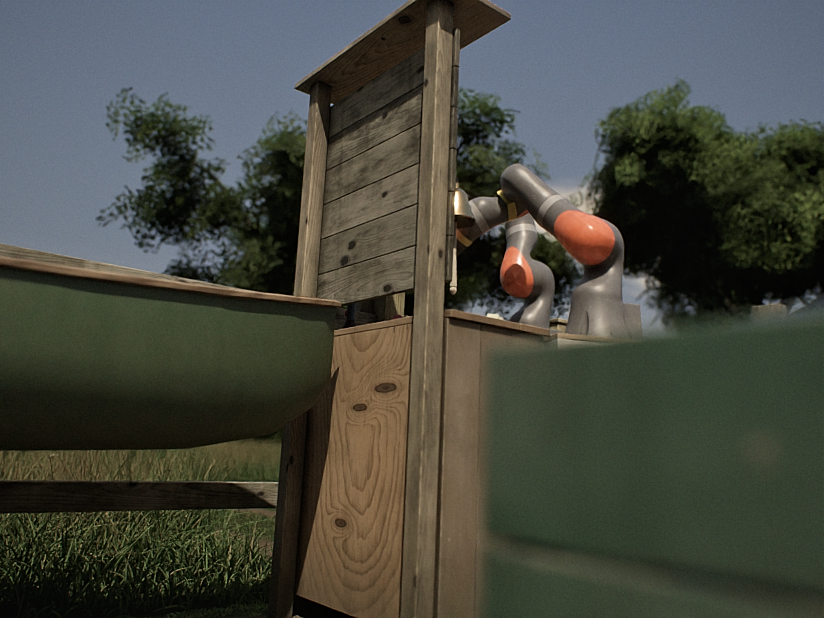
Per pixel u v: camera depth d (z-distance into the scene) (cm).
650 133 1635.5
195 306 166.1
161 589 250.1
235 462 783.6
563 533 38.5
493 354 45.1
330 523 215.4
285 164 1538.2
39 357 135.8
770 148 1943.3
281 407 190.2
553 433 40.2
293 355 193.1
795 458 29.9
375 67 246.4
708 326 33.9
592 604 36.5
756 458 31.1
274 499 248.1
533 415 41.6
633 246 1867.1
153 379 155.4
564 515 38.7
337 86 260.8
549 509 39.6
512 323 202.4
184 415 163.6
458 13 213.6
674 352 35.1
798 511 29.4
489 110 1621.7
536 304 288.9
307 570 221.0
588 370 39.0
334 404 224.8
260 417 184.4
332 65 246.4
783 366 30.9
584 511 37.7
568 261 1568.9
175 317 161.2
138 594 225.6
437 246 190.7
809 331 30.3
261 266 1542.2
